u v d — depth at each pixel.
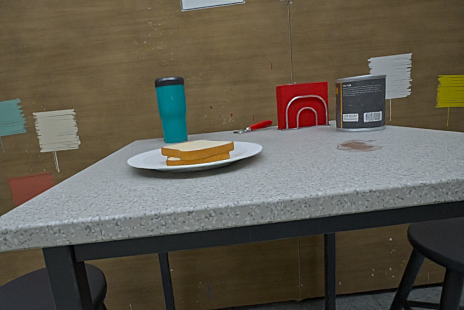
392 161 0.341
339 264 1.081
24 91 0.925
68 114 0.944
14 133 0.949
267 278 1.082
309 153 0.439
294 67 0.940
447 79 0.963
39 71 0.915
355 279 1.096
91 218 0.251
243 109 0.960
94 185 0.370
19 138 0.953
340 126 0.652
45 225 0.249
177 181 0.348
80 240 0.252
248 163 0.411
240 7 0.900
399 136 0.512
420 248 0.664
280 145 0.542
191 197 0.281
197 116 0.959
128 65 0.921
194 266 1.062
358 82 0.598
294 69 0.941
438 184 0.259
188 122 0.962
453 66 0.956
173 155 0.430
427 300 1.063
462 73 0.961
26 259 1.035
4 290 0.645
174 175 0.382
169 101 0.724
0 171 0.972
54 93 0.930
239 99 0.953
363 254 1.077
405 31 0.929
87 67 0.918
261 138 0.671
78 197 0.320
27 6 0.878
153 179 0.371
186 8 0.894
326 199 0.256
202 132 0.970
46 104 0.935
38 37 0.896
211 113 0.959
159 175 0.391
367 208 0.260
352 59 0.941
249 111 0.962
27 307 0.580
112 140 0.965
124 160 0.549
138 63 0.921
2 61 0.905
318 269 1.082
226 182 0.322
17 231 0.248
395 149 0.406
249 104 0.958
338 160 0.374
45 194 0.348
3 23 0.884
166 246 0.302
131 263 1.052
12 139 0.953
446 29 0.932
